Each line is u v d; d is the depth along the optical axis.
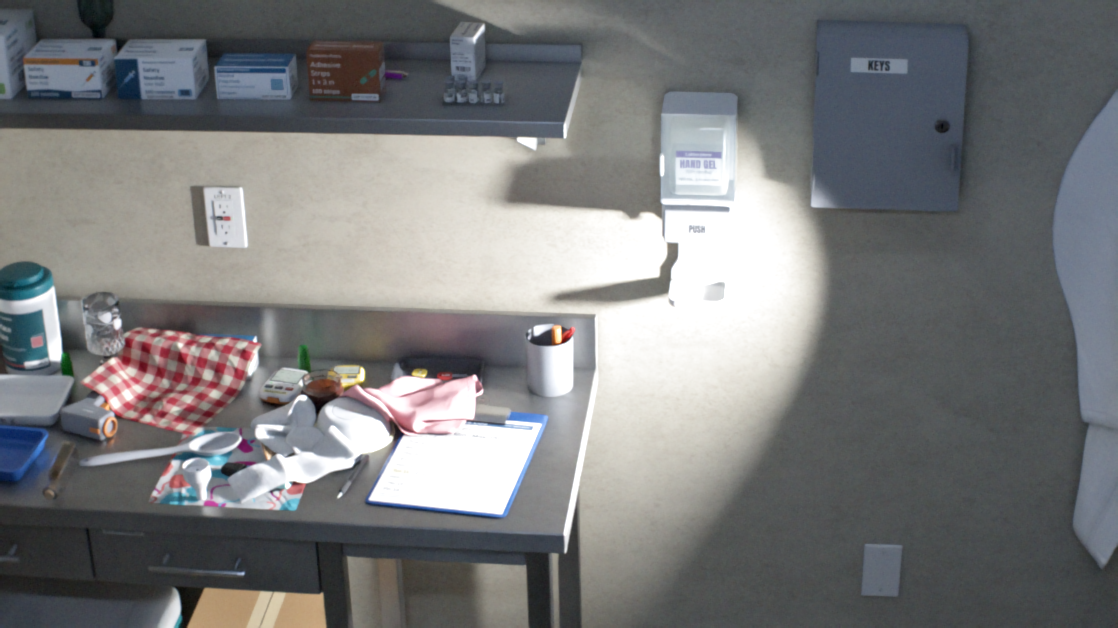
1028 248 3.438
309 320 3.609
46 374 3.597
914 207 3.350
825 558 3.766
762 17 3.300
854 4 3.273
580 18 3.332
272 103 3.221
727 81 3.357
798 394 3.613
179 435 3.413
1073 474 3.632
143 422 3.450
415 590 3.893
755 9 3.295
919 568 3.756
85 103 3.242
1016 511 3.679
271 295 3.628
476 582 3.870
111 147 3.525
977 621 3.798
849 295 3.513
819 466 3.676
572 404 3.488
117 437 3.409
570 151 3.443
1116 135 3.315
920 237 3.450
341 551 3.241
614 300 3.564
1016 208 3.407
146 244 3.607
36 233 3.620
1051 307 3.484
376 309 3.592
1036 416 3.585
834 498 3.704
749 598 3.824
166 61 3.217
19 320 3.532
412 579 3.882
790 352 3.576
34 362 3.575
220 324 3.632
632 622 3.876
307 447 3.344
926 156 3.306
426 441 3.381
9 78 3.255
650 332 3.585
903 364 3.564
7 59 3.242
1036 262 3.449
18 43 3.282
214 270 3.617
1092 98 3.303
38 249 3.634
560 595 3.729
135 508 3.214
